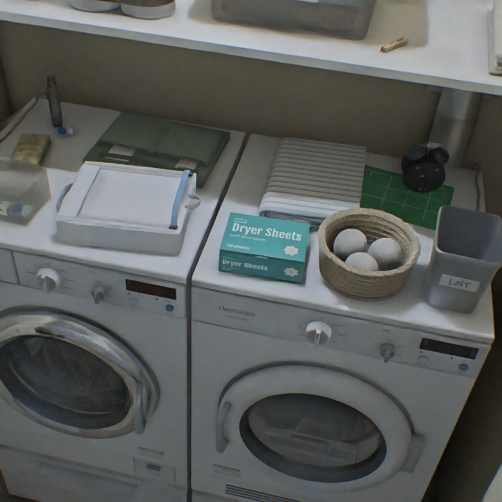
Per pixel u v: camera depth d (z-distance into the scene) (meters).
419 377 1.417
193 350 1.522
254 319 1.406
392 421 1.464
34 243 1.424
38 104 1.839
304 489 1.796
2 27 1.901
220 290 1.377
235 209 1.546
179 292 1.403
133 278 1.406
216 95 1.893
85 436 1.772
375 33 1.388
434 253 1.259
